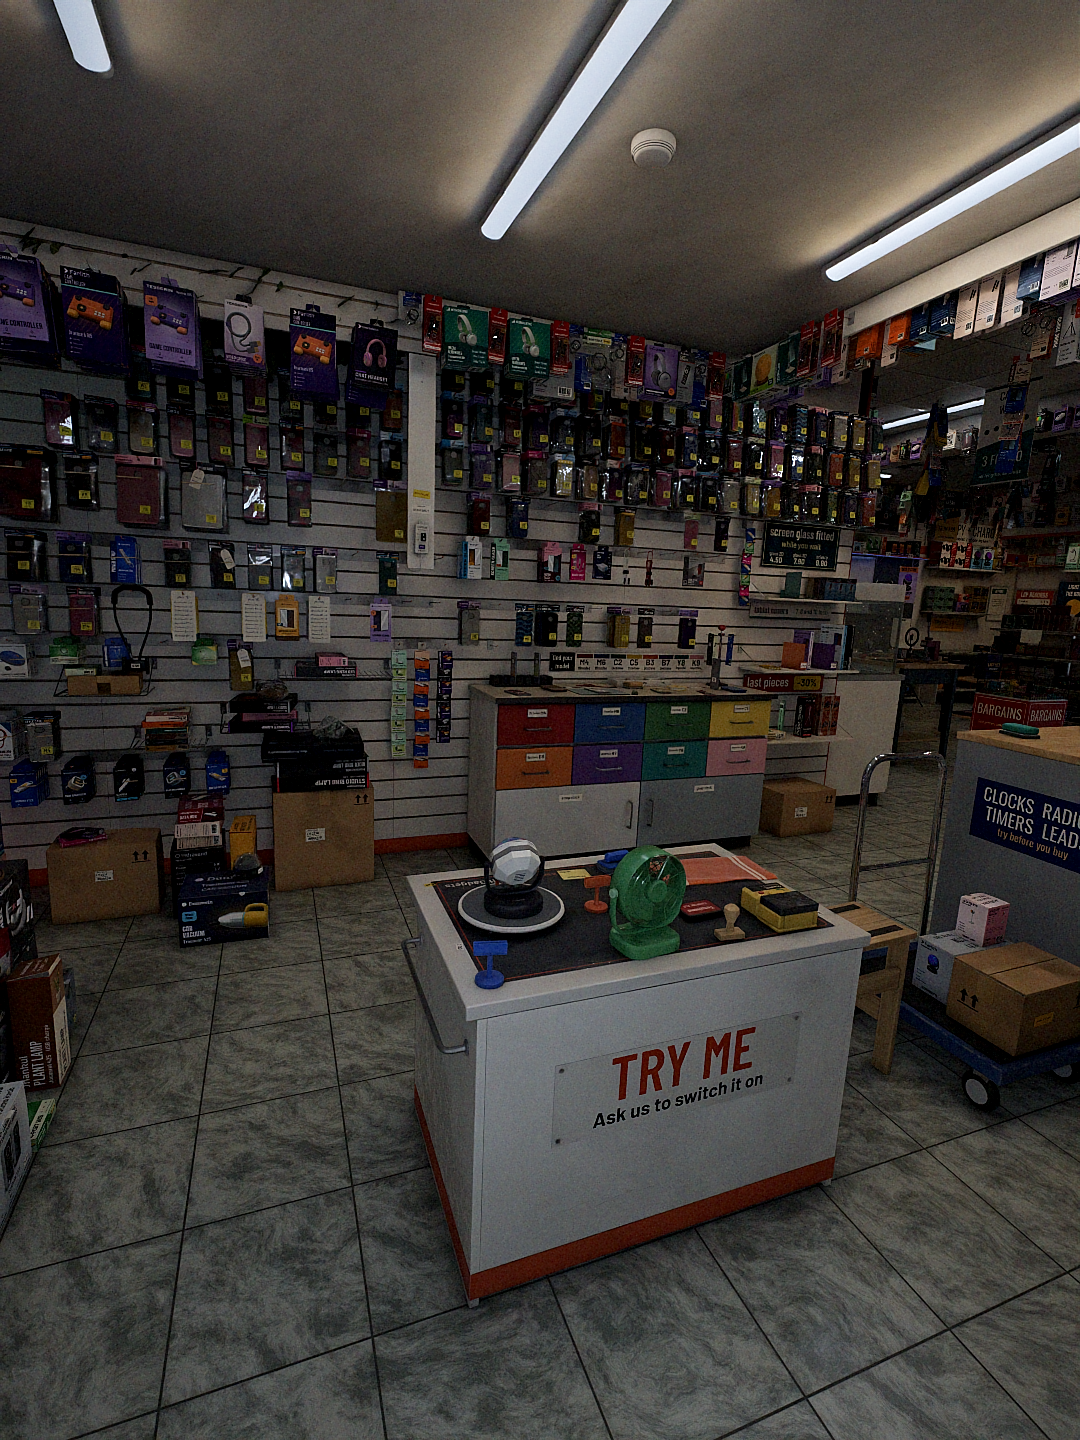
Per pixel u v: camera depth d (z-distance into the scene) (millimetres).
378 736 3345
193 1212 1448
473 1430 1091
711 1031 1367
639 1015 1294
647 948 1334
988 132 1628
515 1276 1300
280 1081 1842
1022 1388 1184
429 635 3344
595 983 1247
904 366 4529
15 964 1902
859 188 1865
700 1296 1318
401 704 3291
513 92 1564
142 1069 1865
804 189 1880
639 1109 1336
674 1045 1338
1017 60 1414
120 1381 1138
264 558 2836
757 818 3712
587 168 1828
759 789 3680
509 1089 1220
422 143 1755
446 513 3267
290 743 2903
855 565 9608
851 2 1295
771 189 1886
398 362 2871
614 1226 1369
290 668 3143
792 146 1707
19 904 1945
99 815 2973
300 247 2320
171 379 2622
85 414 2697
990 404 4593
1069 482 6624
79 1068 1859
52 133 1778
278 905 2856
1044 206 1911
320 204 2054
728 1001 1369
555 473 3260
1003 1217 1519
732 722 3514
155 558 2873
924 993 2090
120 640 2747
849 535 4146
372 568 3192
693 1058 1362
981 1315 1304
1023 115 1568
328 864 3043
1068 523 6634
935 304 2314
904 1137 1739
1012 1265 1408
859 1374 1195
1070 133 1575
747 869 1804
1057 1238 1473
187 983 2273
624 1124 1329
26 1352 1174
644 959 1336
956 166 1756
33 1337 1198
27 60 1529
